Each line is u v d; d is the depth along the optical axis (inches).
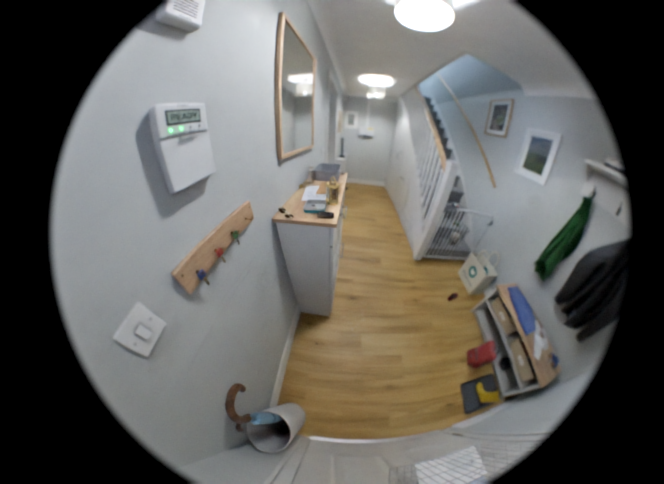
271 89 17.41
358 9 16.63
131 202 4.67
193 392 6.97
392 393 28.88
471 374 28.67
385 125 127.47
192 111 6.76
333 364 36.33
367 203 124.36
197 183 10.45
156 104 4.21
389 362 36.68
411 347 40.09
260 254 24.07
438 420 19.87
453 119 80.13
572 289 13.01
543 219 28.36
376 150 143.64
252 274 21.74
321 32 26.00
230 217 15.32
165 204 7.51
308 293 41.32
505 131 40.06
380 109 118.64
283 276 35.07
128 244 4.64
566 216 18.90
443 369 32.46
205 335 11.14
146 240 6.08
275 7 7.80
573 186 15.21
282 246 31.25
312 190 38.30
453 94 72.40
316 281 37.34
